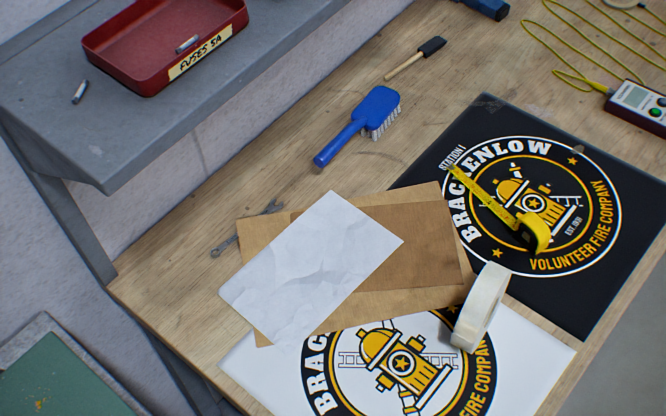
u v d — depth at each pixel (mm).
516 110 1303
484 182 1207
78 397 866
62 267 1084
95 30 754
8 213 943
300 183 1230
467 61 1389
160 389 1543
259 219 1181
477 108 1311
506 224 1153
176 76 731
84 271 1131
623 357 1941
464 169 1227
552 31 1426
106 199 1083
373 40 1442
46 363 896
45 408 860
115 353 1327
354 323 1060
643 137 1246
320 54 1347
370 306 1075
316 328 1060
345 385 1005
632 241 1118
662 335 1973
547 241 1095
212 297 1104
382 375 1010
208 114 733
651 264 1093
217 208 1208
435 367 1012
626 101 1263
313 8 795
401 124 1299
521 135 1266
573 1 1478
